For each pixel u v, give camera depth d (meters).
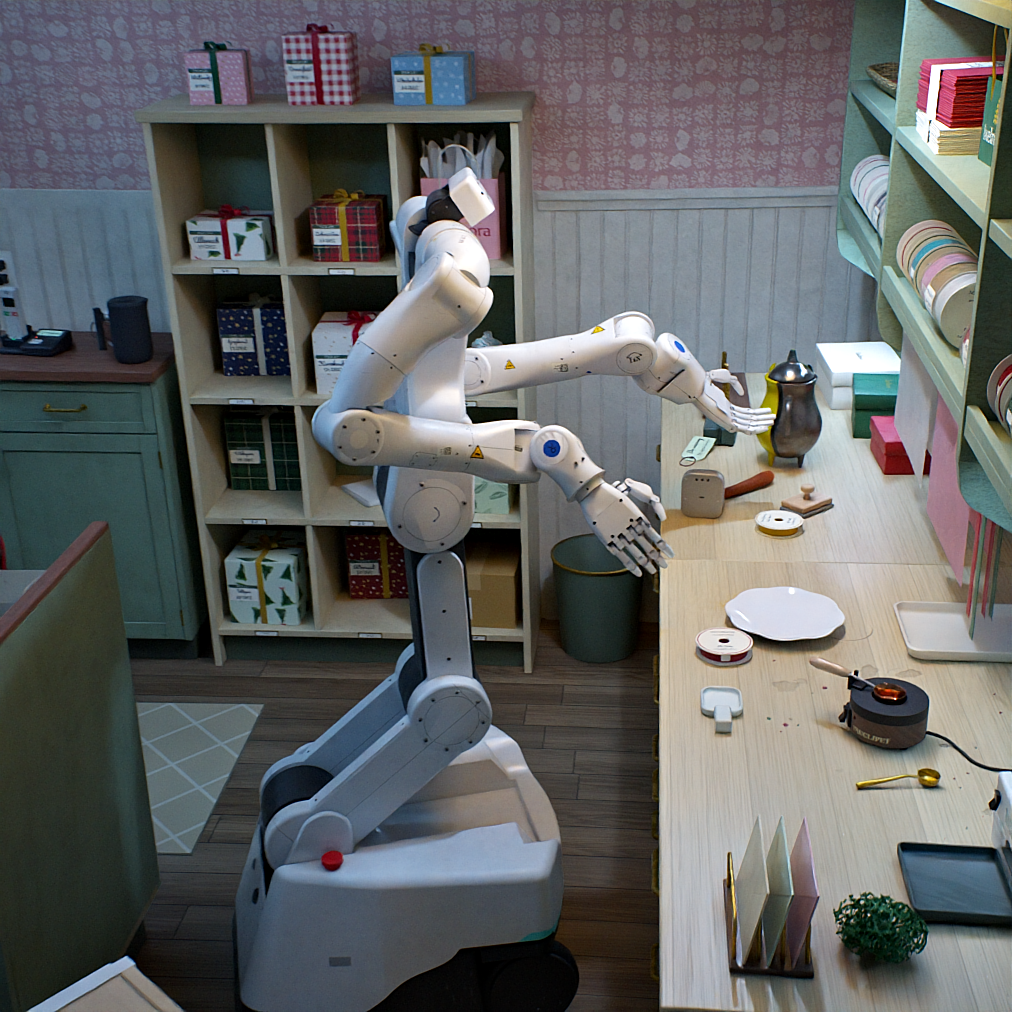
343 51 3.423
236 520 3.857
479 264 2.115
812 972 1.528
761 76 3.585
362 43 3.651
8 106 3.814
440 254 2.102
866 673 2.119
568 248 3.803
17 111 3.817
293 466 3.992
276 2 3.635
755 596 2.327
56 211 3.911
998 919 1.594
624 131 3.670
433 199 2.270
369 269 3.533
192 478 3.817
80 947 2.604
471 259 2.109
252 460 3.997
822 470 2.880
